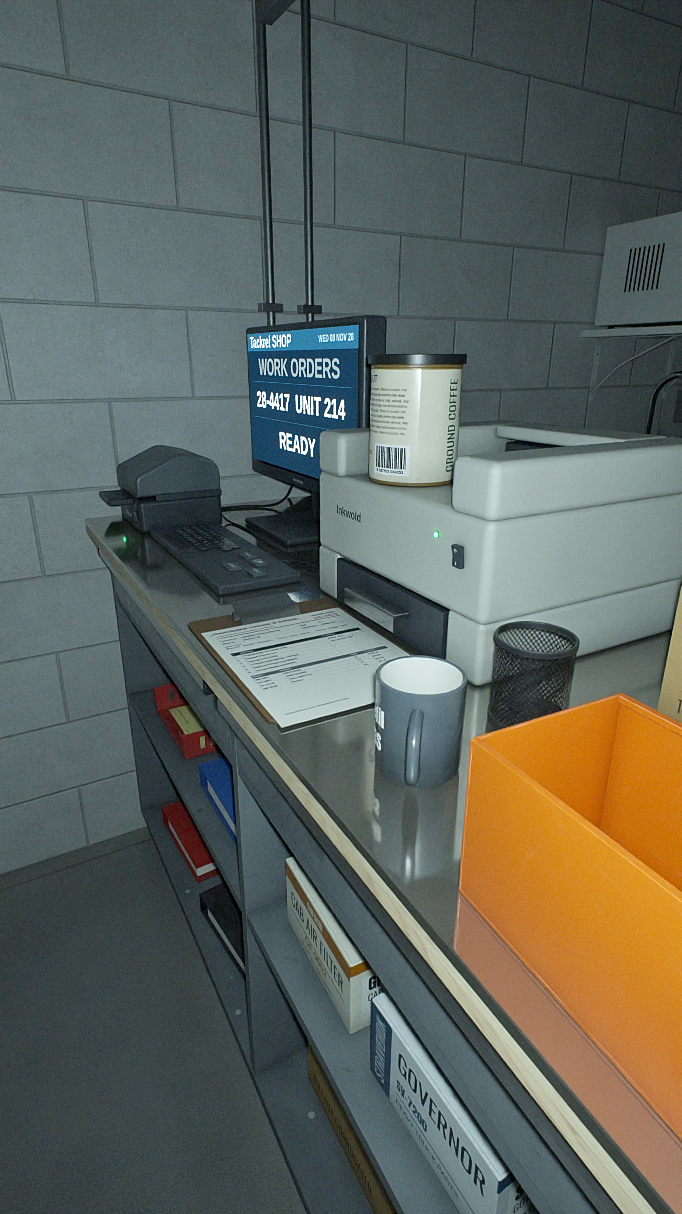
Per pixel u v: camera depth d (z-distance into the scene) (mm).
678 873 463
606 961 347
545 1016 381
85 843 1866
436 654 811
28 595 1582
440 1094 675
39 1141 1177
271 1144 1170
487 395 2071
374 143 1654
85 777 1803
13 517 1513
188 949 1548
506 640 695
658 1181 307
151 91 1393
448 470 876
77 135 1354
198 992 1444
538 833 379
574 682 773
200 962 1515
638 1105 337
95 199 1402
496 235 1908
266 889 1045
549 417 2229
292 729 674
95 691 1740
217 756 1453
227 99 1466
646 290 1999
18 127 1305
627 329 2031
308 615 963
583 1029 372
